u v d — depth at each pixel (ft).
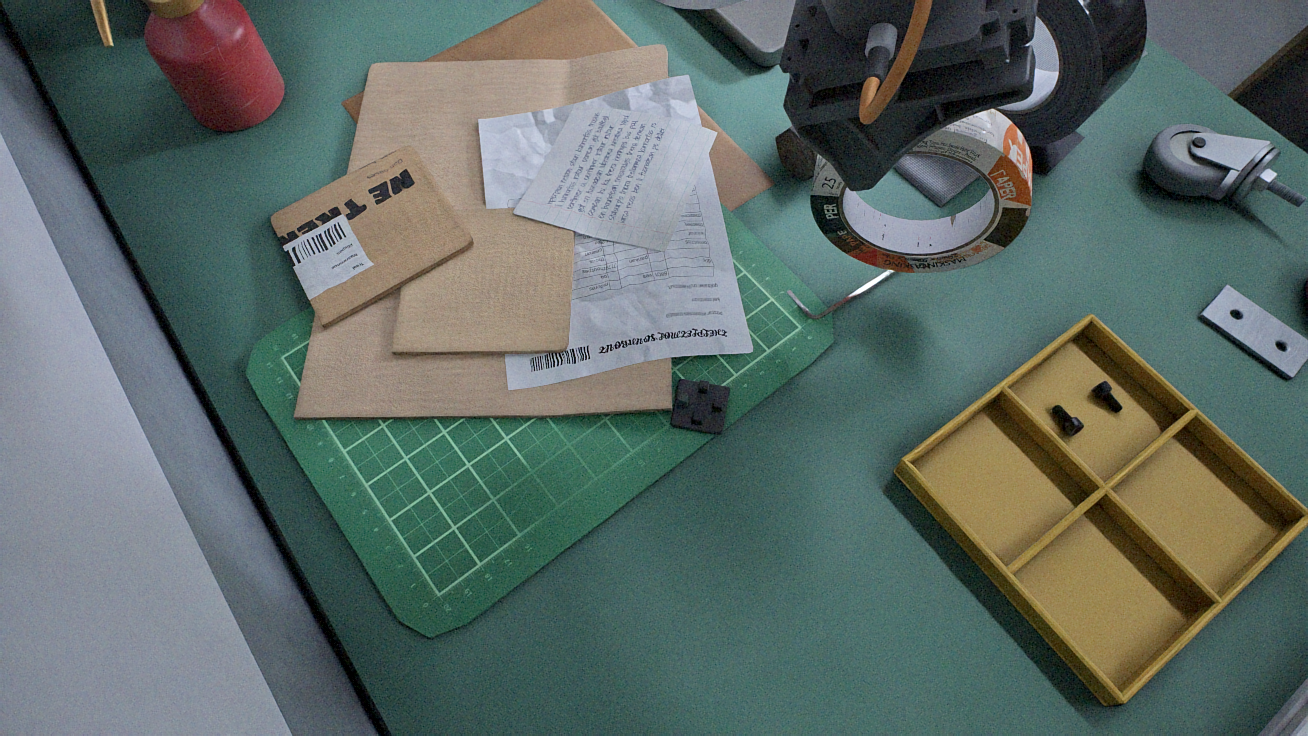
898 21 1.087
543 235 1.761
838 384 1.651
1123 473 1.497
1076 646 1.367
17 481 0.789
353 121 1.967
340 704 1.310
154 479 1.149
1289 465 1.565
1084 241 1.795
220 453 1.574
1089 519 1.514
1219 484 1.540
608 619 1.455
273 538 1.555
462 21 2.110
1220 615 1.446
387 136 1.926
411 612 1.453
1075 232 1.805
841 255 1.785
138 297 1.724
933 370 1.662
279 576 1.435
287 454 1.597
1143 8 1.613
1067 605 1.447
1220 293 1.718
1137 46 1.645
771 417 1.621
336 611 1.466
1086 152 1.903
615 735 1.373
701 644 1.435
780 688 1.402
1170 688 1.394
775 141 1.926
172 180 1.896
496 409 1.604
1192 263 1.767
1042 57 2.024
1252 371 1.653
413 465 1.573
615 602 1.468
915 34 0.903
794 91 1.182
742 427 1.612
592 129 1.894
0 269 1.084
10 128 1.576
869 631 1.442
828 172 1.450
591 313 1.679
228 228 1.834
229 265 1.791
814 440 1.599
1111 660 1.406
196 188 1.885
